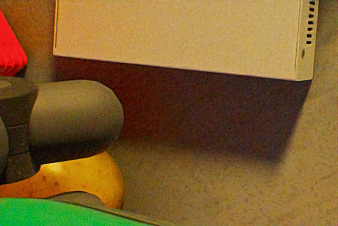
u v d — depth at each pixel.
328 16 0.390
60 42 0.411
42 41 0.442
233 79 0.407
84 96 0.195
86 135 0.194
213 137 0.413
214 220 0.415
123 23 0.398
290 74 0.372
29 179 0.371
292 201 0.401
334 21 0.389
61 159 0.196
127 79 0.427
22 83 0.193
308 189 0.398
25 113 0.186
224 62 0.382
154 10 0.392
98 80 0.432
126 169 0.430
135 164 0.428
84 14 0.405
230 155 0.410
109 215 0.091
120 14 0.399
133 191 0.429
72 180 0.375
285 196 0.402
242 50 0.379
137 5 0.395
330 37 0.390
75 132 0.193
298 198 0.400
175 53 0.390
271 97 0.401
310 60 0.387
